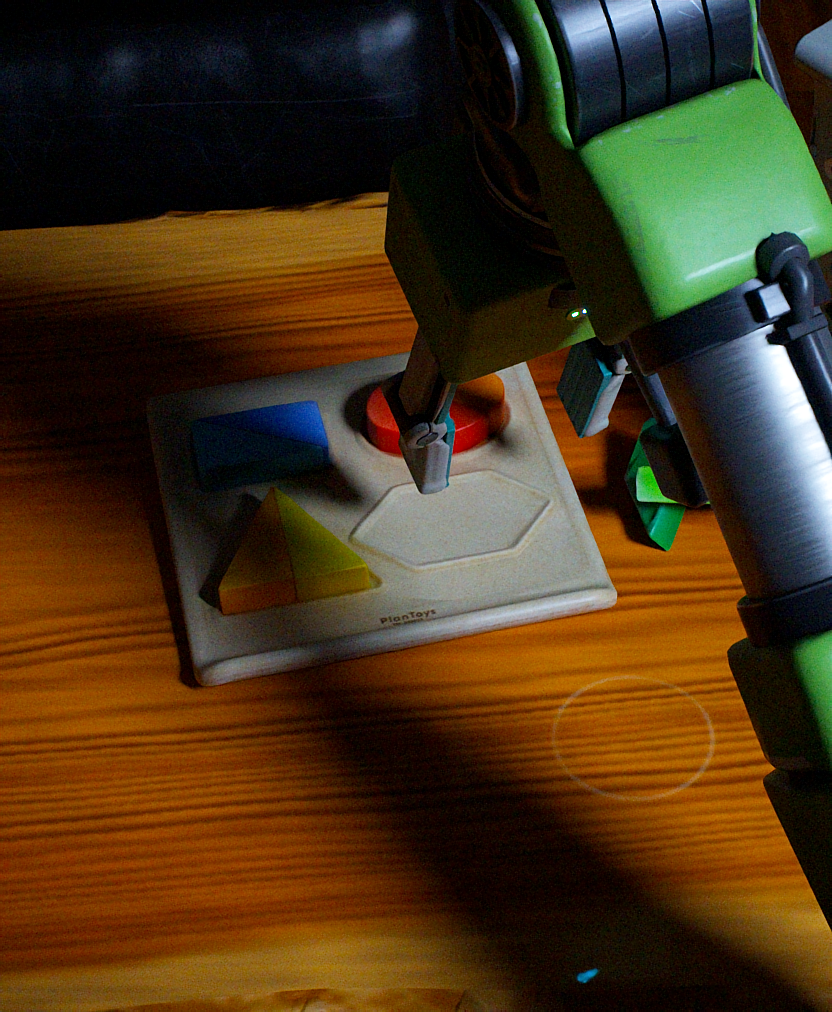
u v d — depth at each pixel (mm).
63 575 804
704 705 735
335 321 925
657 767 714
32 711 748
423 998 646
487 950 658
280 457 809
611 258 492
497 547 790
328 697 747
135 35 1088
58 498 840
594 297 516
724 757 716
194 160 1118
